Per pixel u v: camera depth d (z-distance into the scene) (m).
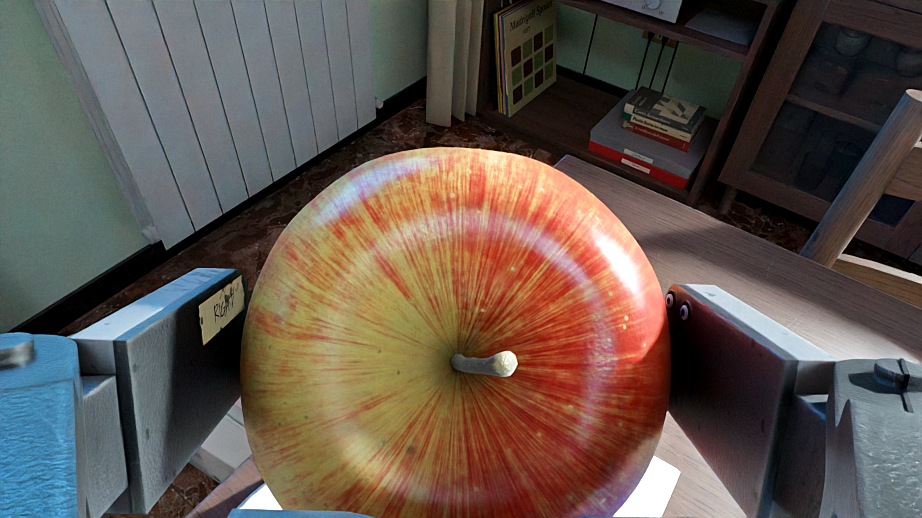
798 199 1.492
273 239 1.535
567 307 0.077
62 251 1.228
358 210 0.077
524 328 0.080
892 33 1.170
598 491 0.076
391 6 1.734
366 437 0.074
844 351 0.427
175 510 1.039
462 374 0.088
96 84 1.011
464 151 0.086
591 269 0.077
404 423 0.077
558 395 0.077
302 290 0.076
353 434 0.074
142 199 1.222
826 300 0.462
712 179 1.822
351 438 0.074
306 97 1.448
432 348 0.085
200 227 1.358
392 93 1.935
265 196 1.647
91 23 0.958
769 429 0.067
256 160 1.407
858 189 0.488
